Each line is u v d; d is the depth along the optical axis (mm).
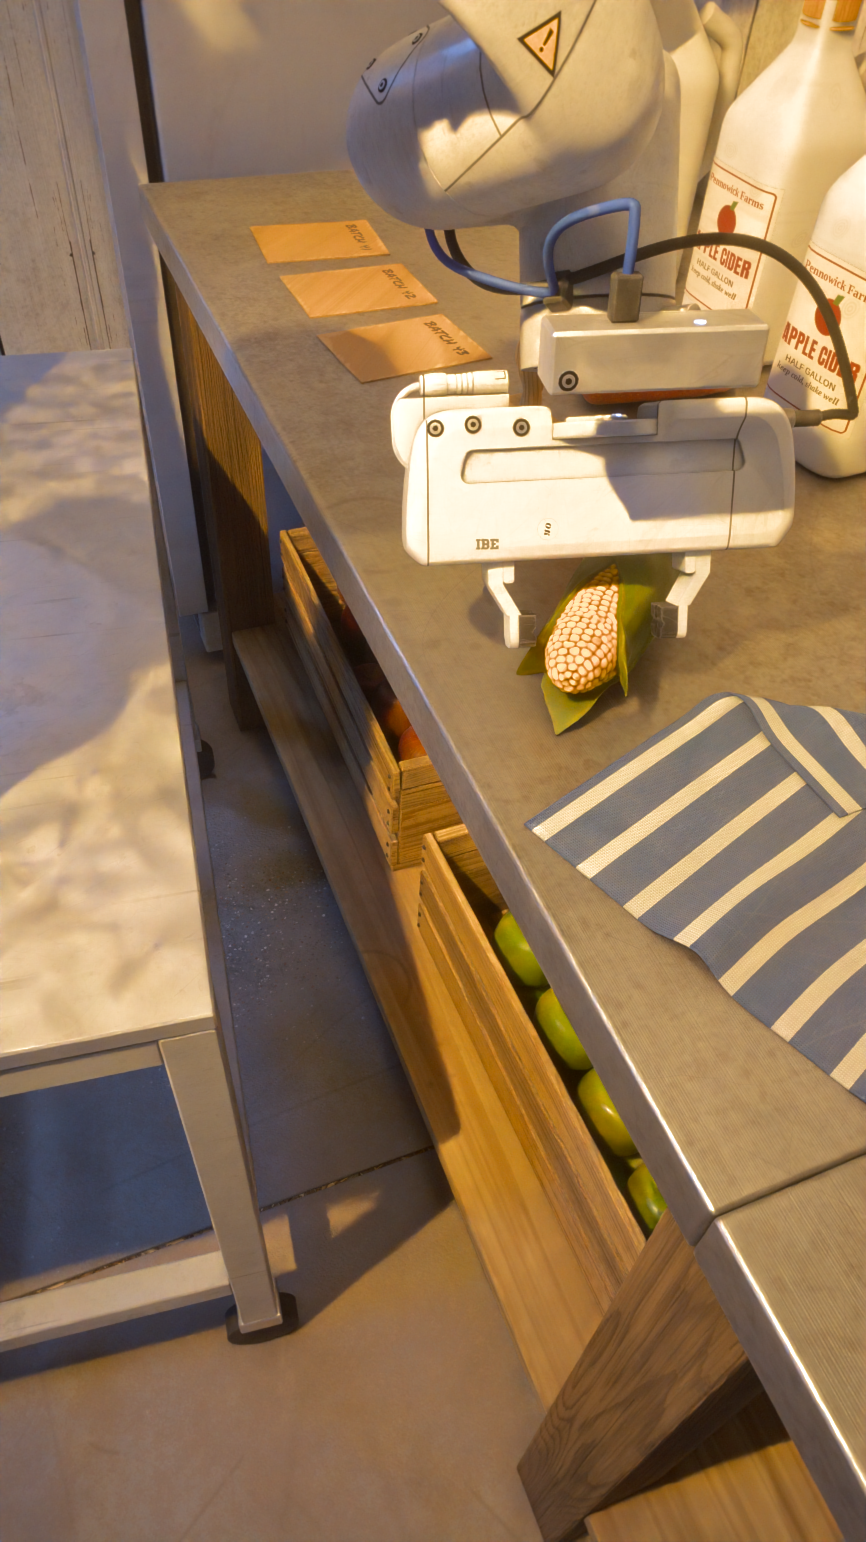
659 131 454
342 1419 989
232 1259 831
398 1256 1093
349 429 767
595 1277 860
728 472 517
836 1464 342
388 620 616
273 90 1161
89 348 1897
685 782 536
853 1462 334
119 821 647
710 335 413
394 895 1168
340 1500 945
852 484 752
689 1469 806
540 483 509
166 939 590
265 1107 1198
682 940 459
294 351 848
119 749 689
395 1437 981
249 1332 996
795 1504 794
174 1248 1087
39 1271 1064
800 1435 361
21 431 958
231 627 1462
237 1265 844
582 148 380
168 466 1433
